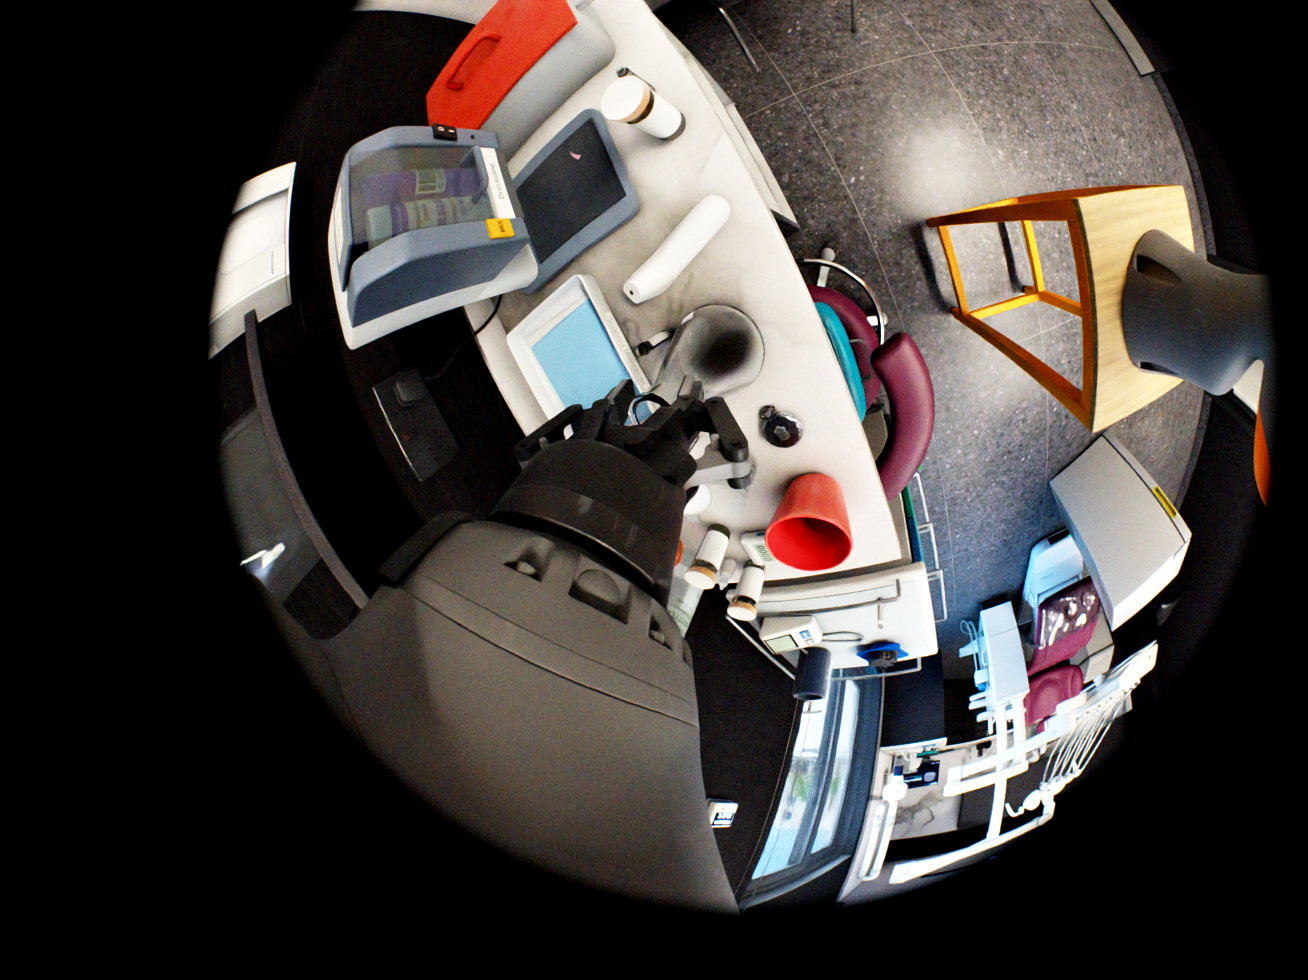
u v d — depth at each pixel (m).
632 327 0.415
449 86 0.194
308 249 0.134
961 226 0.973
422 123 0.311
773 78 0.916
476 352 0.427
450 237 0.182
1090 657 0.949
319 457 0.146
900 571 0.517
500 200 0.236
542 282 0.401
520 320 0.461
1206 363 0.105
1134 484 0.699
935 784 1.218
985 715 0.942
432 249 0.166
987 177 0.867
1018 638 1.188
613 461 0.114
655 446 0.161
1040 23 0.399
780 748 0.617
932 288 1.090
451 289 0.242
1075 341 0.966
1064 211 0.285
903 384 0.446
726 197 0.328
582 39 0.209
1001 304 0.920
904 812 0.979
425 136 0.145
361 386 0.230
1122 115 0.425
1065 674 0.916
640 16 0.243
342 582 0.077
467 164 0.196
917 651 0.616
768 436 0.414
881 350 0.449
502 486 0.403
